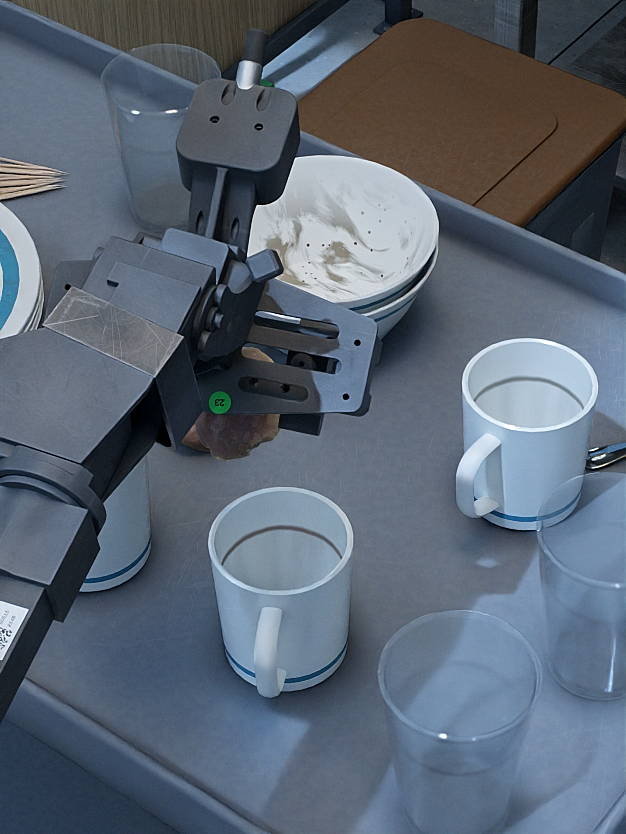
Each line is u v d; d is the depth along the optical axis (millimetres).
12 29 1510
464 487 1103
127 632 1114
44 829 1452
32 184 1394
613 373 1249
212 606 1125
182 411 798
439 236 1343
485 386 1157
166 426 794
